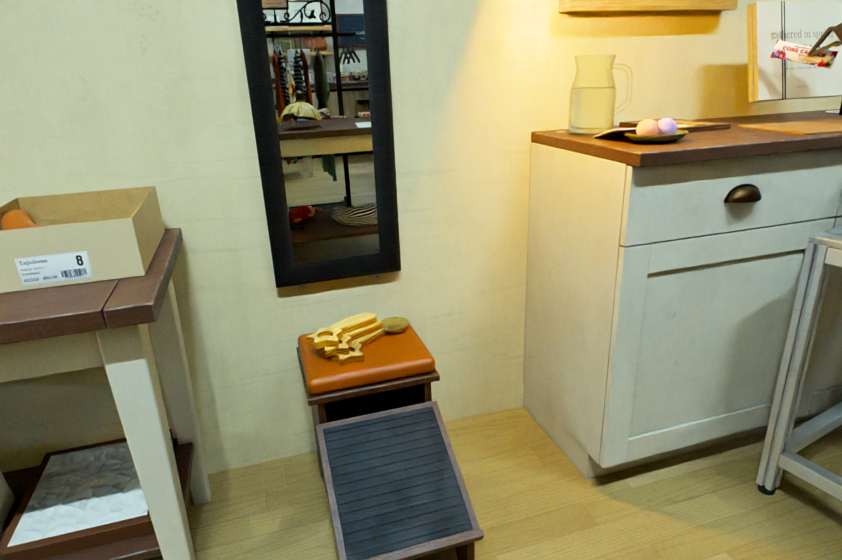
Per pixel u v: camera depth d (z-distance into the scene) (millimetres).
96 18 1189
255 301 1497
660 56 1617
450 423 1814
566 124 1599
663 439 1486
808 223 1384
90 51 1205
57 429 1451
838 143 1293
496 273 1692
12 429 1417
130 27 1213
